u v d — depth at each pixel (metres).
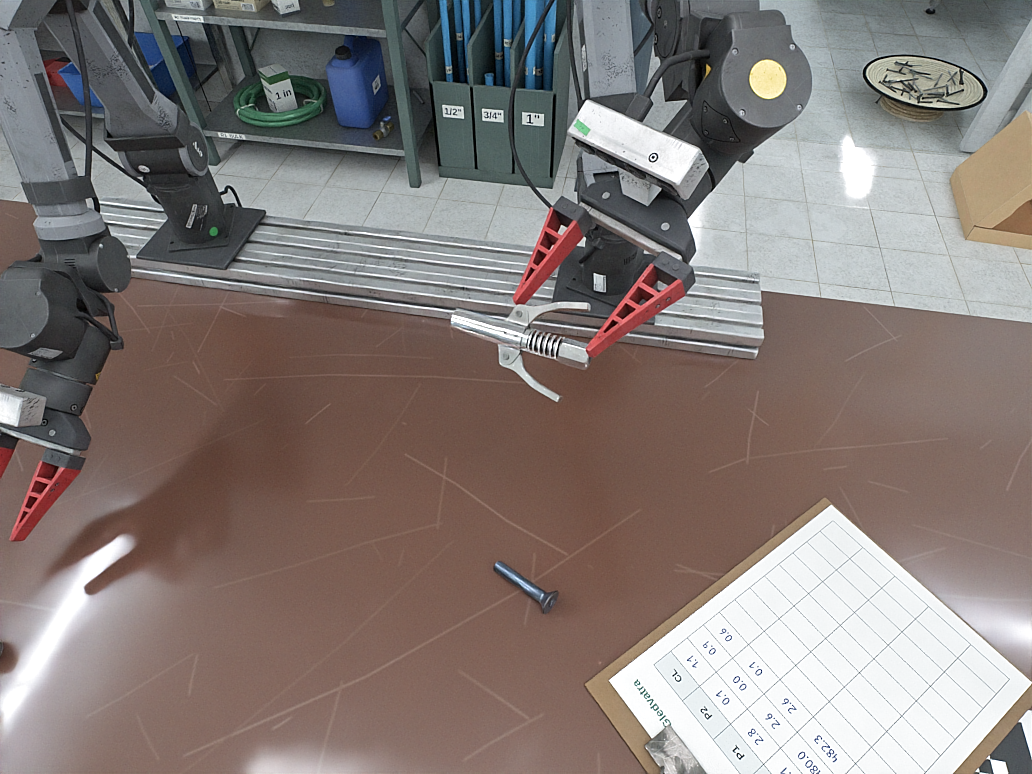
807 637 0.579
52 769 0.520
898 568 0.620
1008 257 2.012
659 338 0.796
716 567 0.626
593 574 0.622
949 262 1.998
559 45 1.927
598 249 0.747
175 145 0.753
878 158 2.366
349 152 2.406
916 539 0.643
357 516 0.662
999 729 0.533
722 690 0.552
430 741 0.532
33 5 0.524
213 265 0.840
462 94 2.047
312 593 0.611
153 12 1.948
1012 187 1.949
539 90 2.000
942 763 0.517
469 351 0.805
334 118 2.289
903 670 0.561
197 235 0.852
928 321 0.835
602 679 0.559
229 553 0.637
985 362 0.791
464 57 2.283
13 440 0.609
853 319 0.838
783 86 0.390
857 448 0.712
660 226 0.444
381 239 0.893
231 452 0.712
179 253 0.856
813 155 2.380
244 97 2.308
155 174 0.791
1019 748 0.527
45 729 0.539
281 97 2.263
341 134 2.221
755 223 2.125
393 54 1.908
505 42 2.029
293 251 0.867
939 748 0.523
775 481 0.686
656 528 0.652
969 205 2.089
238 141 2.458
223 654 0.576
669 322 0.779
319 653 0.576
